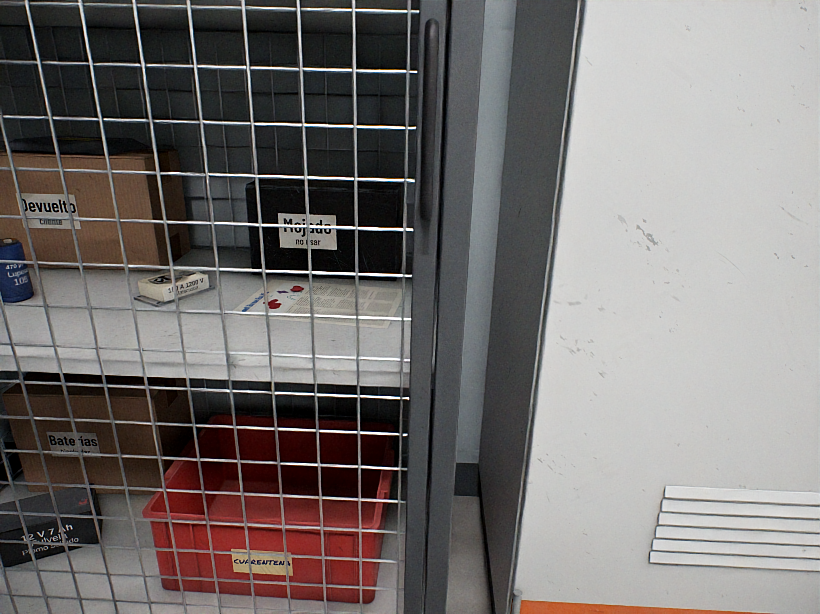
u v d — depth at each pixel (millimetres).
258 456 1161
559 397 657
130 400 1061
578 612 781
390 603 915
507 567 817
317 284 922
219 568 899
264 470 1174
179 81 1021
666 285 601
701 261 590
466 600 1062
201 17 812
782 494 692
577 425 670
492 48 980
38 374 1131
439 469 644
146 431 1086
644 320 617
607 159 556
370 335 732
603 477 696
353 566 880
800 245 579
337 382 646
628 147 551
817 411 649
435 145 513
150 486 1135
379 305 837
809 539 714
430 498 660
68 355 655
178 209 1035
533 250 705
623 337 625
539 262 664
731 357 629
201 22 871
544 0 695
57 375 1129
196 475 1042
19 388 1078
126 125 1054
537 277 673
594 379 646
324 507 1115
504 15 960
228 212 1108
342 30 927
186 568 903
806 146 543
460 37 478
